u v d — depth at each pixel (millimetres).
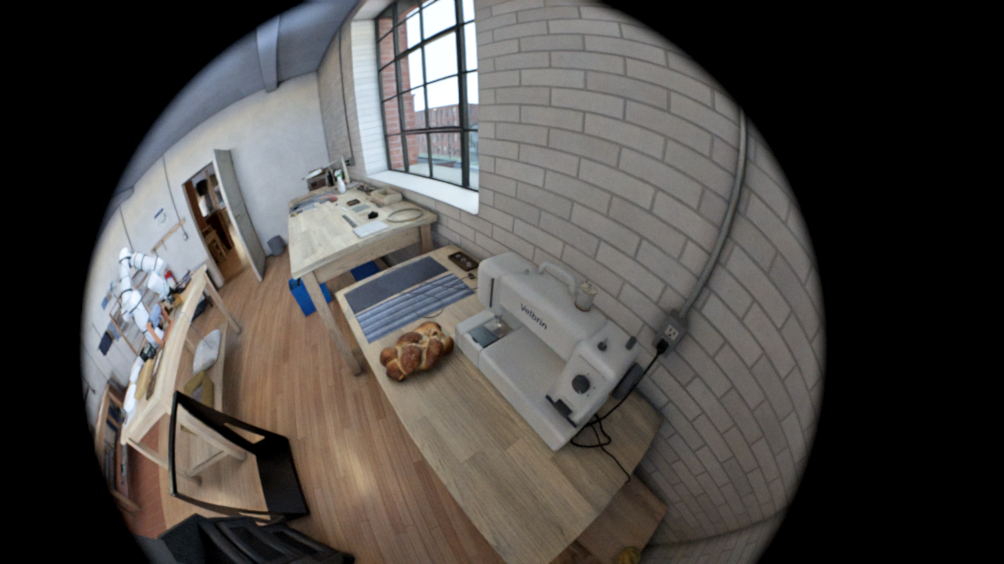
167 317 747
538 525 416
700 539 355
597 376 352
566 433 470
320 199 1670
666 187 288
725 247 225
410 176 1455
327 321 1176
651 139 241
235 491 957
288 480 1046
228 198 1553
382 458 1219
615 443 516
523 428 571
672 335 409
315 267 926
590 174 435
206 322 2116
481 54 349
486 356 610
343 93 1163
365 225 1092
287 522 913
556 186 543
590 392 381
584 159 420
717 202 192
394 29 490
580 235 572
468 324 678
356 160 1727
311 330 1856
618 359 338
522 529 415
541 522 420
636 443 504
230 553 282
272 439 1174
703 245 277
